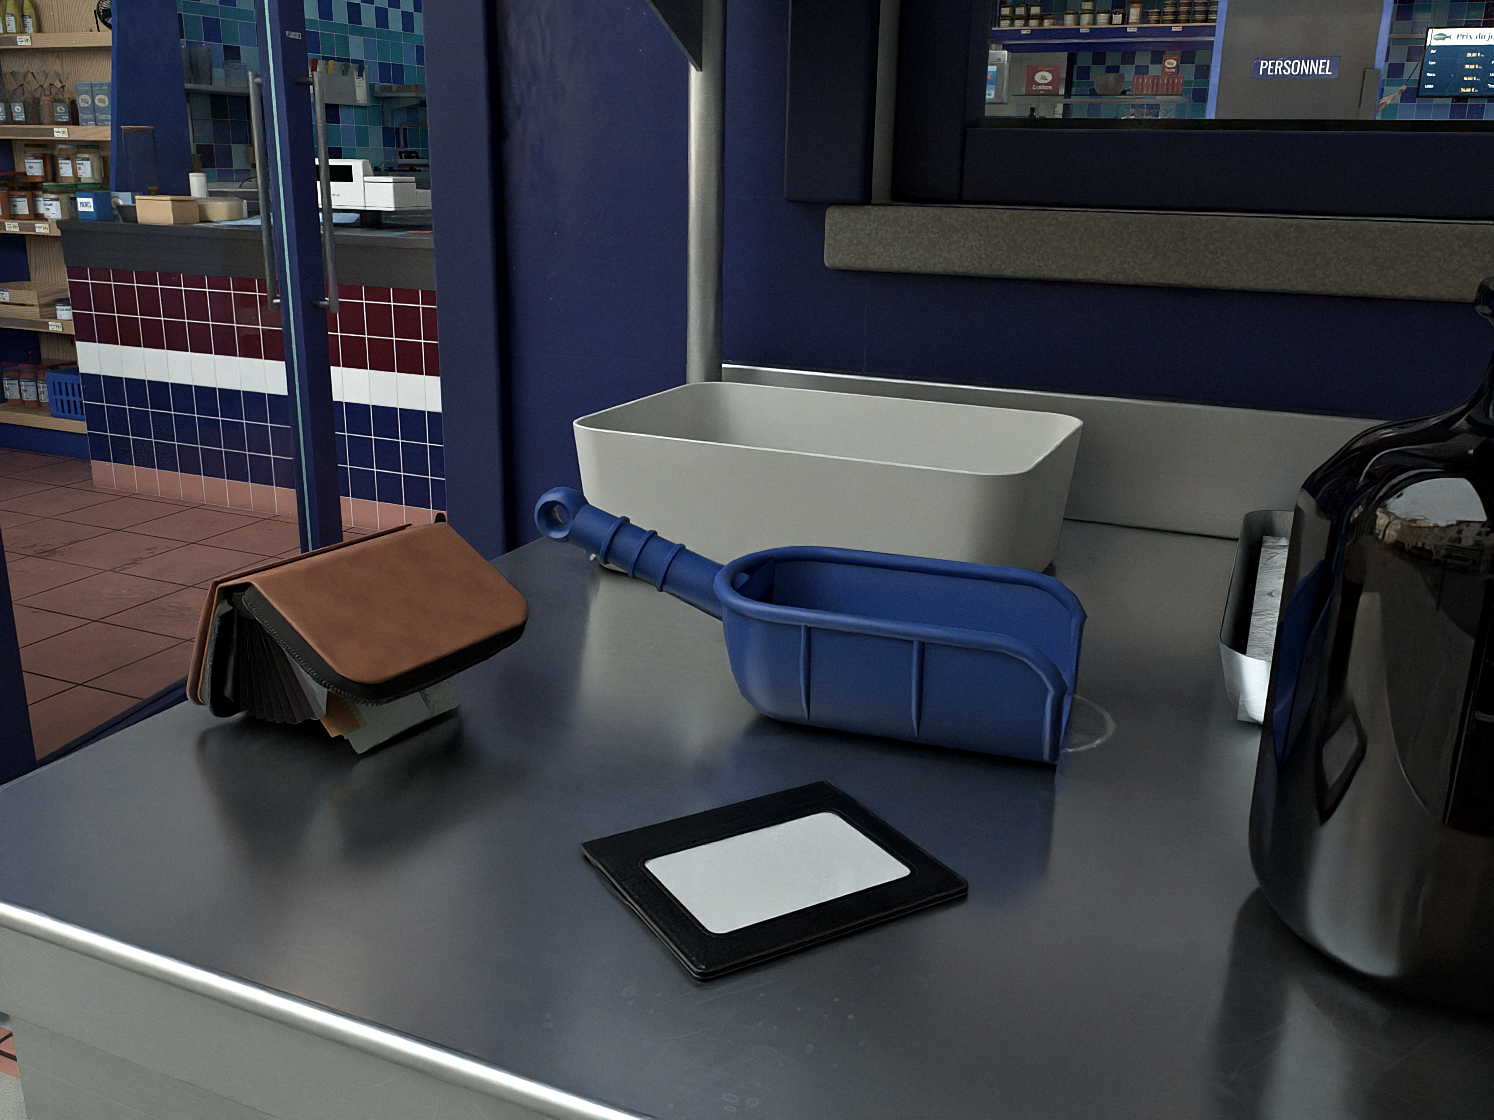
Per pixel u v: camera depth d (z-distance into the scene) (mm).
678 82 935
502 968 383
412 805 478
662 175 958
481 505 1083
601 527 580
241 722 544
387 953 390
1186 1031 361
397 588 531
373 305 3778
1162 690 595
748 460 682
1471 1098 337
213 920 405
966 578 582
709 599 568
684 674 603
